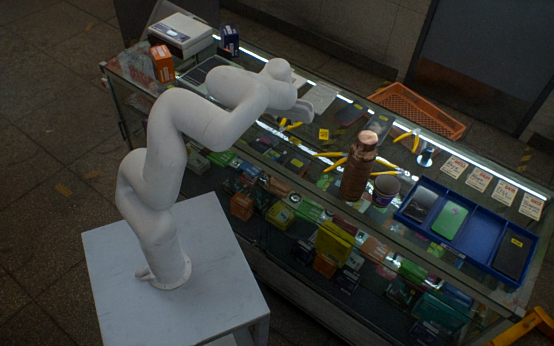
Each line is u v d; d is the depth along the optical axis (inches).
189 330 42.11
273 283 75.02
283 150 52.46
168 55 57.65
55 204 89.22
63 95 112.80
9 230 84.32
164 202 34.98
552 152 106.60
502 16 94.55
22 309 73.81
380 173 50.45
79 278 78.44
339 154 52.17
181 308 43.58
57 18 138.70
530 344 74.52
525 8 90.54
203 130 31.58
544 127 104.36
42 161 96.97
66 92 113.68
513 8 92.06
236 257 47.91
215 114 31.76
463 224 46.45
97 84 116.58
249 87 33.75
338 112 57.49
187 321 42.71
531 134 107.71
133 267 46.33
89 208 89.05
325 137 54.56
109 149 100.60
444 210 47.15
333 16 123.19
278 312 76.37
